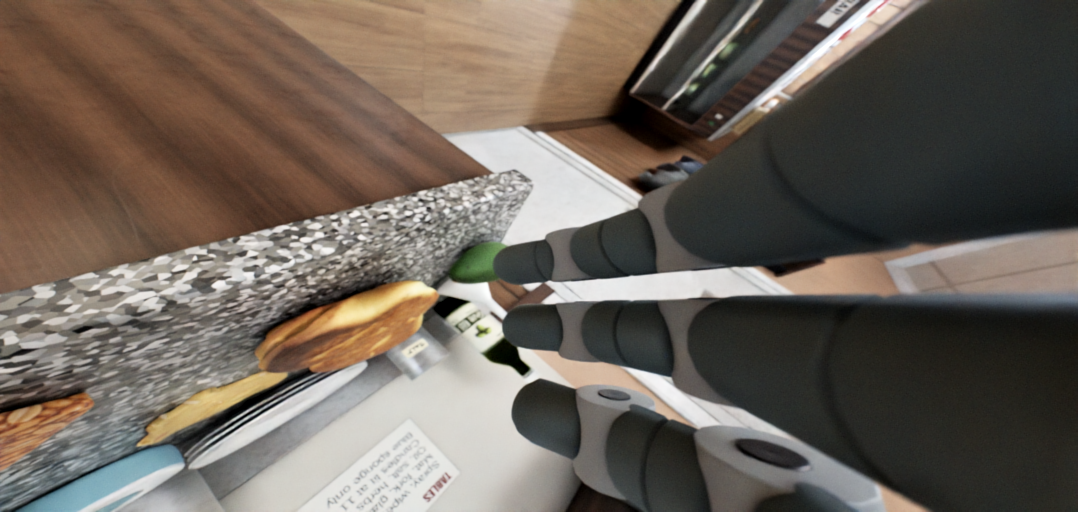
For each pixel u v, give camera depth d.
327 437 0.433
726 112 1.698
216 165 0.207
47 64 0.219
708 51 2.006
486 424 0.515
